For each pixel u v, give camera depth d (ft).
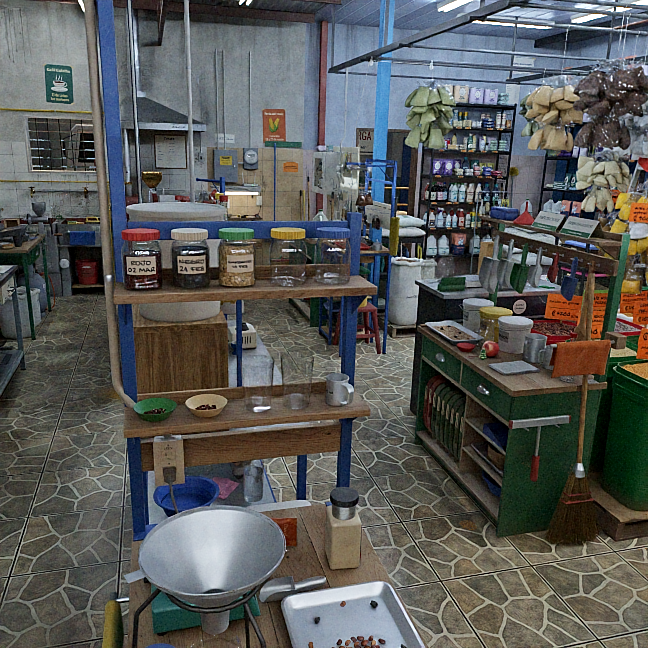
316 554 4.917
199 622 4.069
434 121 19.273
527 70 19.755
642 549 9.628
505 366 9.861
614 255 8.849
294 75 25.873
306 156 26.960
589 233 8.958
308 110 26.440
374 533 9.837
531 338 10.127
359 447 12.638
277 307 23.323
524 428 9.135
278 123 26.246
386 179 57.945
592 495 10.345
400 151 57.733
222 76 25.153
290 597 4.324
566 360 8.806
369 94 26.925
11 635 7.620
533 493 9.745
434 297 12.930
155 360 6.449
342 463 5.426
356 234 4.859
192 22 24.308
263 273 4.718
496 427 10.317
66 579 8.615
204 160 25.897
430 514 10.391
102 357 17.435
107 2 3.972
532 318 13.113
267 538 3.316
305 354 18.168
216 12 23.109
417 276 19.764
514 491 9.631
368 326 18.973
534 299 12.969
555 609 8.312
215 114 25.496
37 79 23.479
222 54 24.920
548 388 9.151
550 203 29.141
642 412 9.507
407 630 4.097
